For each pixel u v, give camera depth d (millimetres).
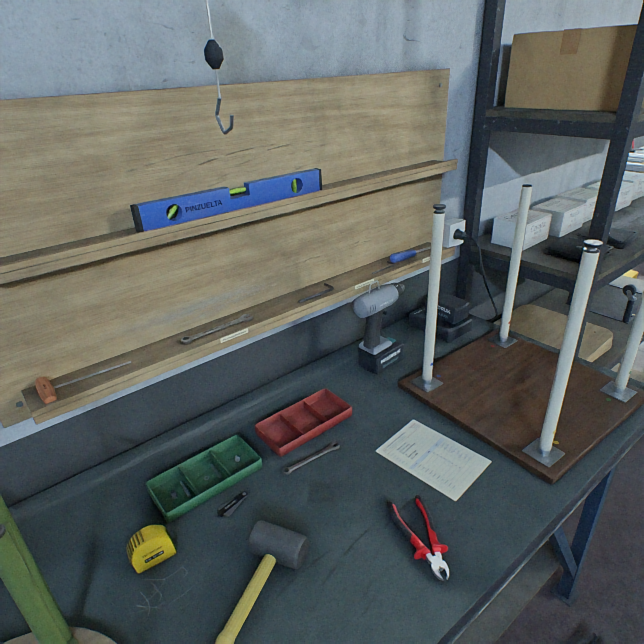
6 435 961
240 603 773
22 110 779
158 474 1068
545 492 980
